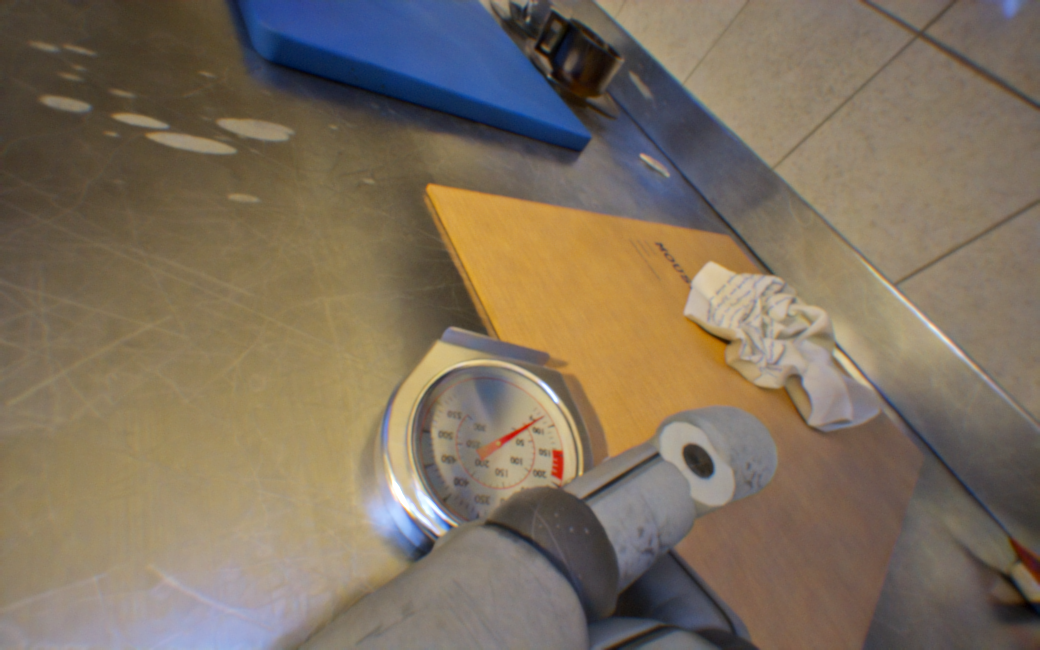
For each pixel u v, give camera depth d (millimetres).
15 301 106
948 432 407
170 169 154
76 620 80
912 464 353
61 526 87
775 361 300
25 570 81
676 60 615
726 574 168
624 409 198
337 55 242
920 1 415
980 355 403
